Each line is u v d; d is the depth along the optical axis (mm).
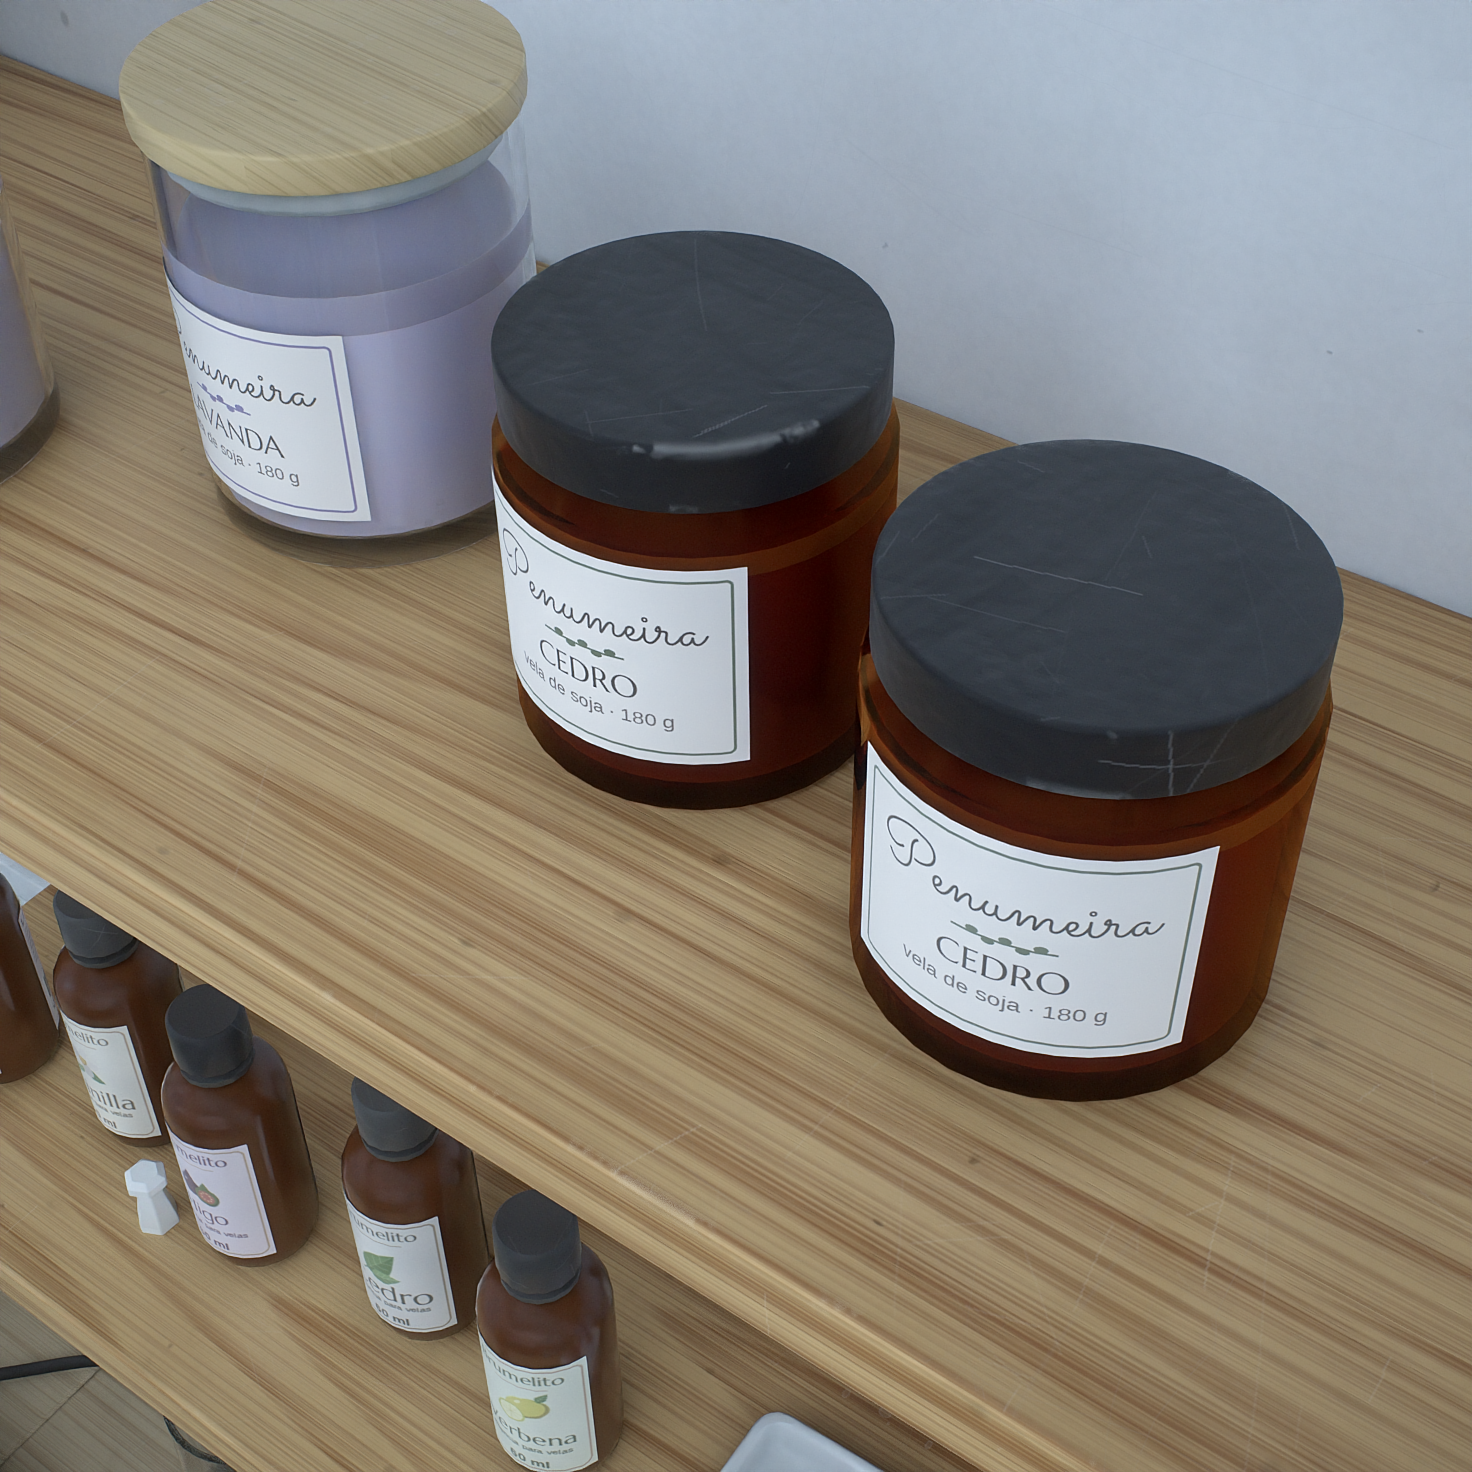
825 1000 361
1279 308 423
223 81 405
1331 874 382
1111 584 314
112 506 467
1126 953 318
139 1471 977
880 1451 624
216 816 395
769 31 459
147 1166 671
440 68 408
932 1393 314
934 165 453
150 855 388
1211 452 452
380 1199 602
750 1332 654
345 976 366
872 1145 339
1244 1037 355
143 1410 1000
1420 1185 333
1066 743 293
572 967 367
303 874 384
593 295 375
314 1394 640
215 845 390
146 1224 679
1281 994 361
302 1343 653
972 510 327
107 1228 684
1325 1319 315
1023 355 468
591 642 371
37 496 470
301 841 390
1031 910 314
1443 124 381
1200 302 433
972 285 465
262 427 427
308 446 427
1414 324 407
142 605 441
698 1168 336
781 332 365
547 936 373
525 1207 563
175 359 509
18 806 399
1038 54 423
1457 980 363
